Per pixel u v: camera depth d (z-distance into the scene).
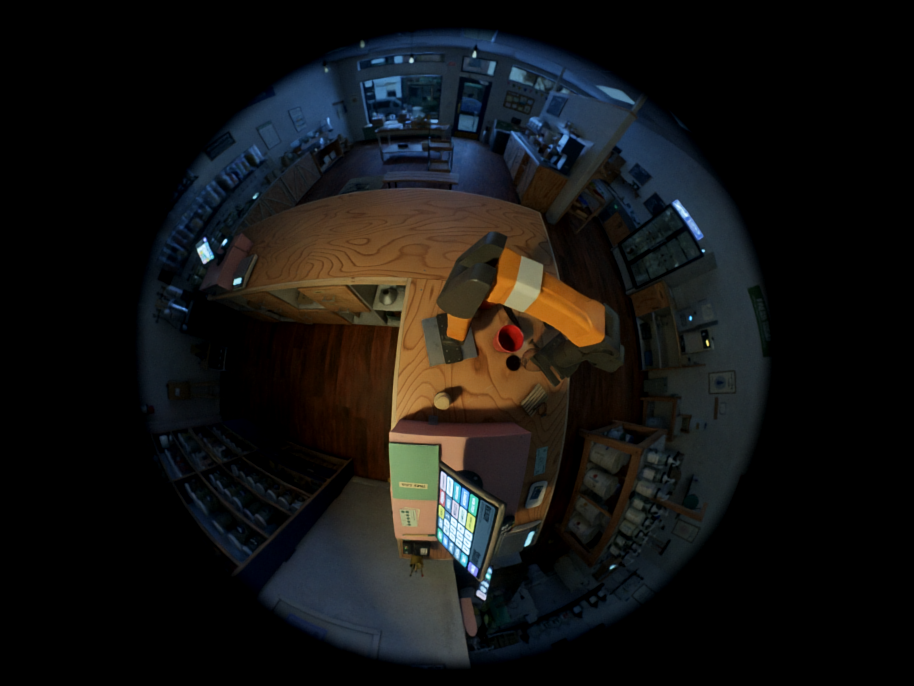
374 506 0.940
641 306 1.911
